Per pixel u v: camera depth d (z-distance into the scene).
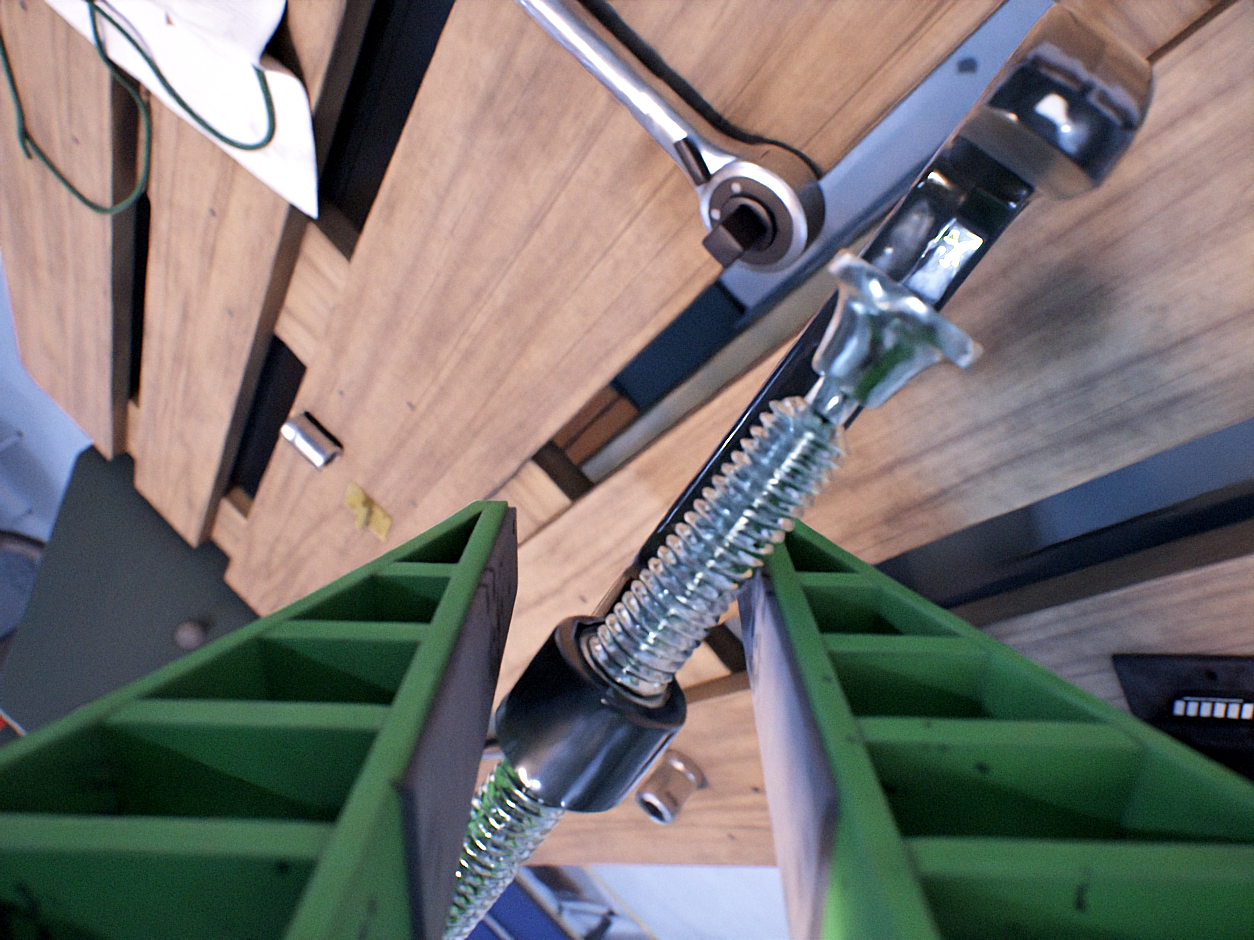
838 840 0.064
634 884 4.117
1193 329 0.271
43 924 0.059
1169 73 0.237
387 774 0.064
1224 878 0.057
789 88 0.302
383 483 0.676
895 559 0.470
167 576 1.101
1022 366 0.312
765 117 0.313
